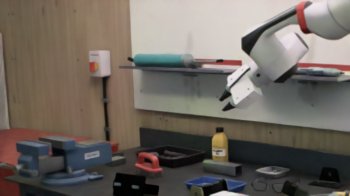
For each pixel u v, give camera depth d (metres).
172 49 2.848
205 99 2.786
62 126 3.553
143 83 3.012
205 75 2.757
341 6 1.707
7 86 3.835
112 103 3.240
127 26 3.055
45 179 2.486
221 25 2.643
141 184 2.247
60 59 3.442
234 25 2.601
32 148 2.372
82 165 2.540
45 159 2.431
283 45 1.930
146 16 2.908
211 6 2.655
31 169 2.376
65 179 2.467
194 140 2.908
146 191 2.241
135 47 2.996
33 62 3.609
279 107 2.547
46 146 2.371
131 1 2.949
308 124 2.476
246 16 2.553
